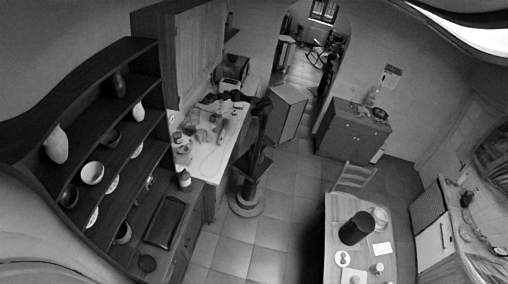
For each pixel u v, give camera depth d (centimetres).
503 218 151.9
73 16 56.5
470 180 204.1
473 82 218.0
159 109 128.9
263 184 290.6
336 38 694.1
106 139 102.3
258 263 214.4
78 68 70.8
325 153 335.0
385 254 161.1
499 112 179.2
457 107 261.8
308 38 742.6
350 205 195.7
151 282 110.5
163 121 135.4
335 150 326.8
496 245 151.9
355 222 150.7
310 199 285.2
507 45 70.1
